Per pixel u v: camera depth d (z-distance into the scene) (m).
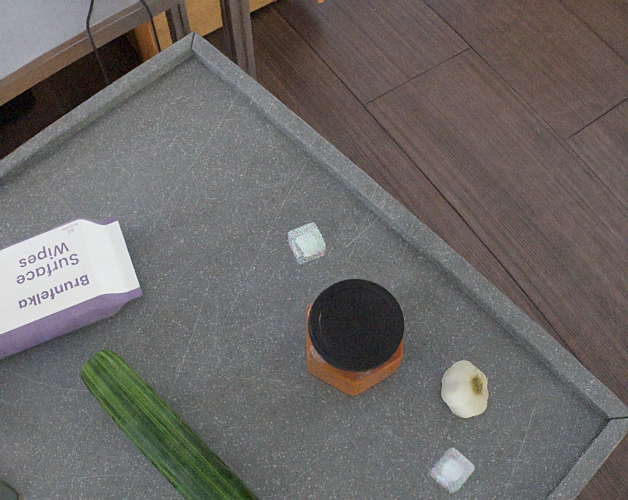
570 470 0.559
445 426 0.591
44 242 0.618
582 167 1.787
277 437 0.587
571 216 1.721
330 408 0.599
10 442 0.580
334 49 1.958
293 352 0.621
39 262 0.608
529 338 0.611
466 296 0.645
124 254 0.640
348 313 0.558
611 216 1.721
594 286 1.635
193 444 0.542
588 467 0.557
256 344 0.625
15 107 1.812
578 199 1.743
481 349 0.622
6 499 0.551
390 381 0.609
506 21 2.017
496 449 0.581
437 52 1.956
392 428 0.591
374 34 1.985
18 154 0.698
